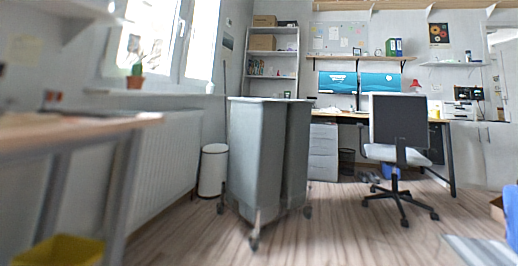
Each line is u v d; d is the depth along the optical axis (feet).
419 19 9.606
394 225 4.742
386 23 9.784
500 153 6.934
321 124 7.405
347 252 3.842
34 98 2.535
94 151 3.234
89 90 3.037
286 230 4.389
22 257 2.224
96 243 2.439
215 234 4.163
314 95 9.612
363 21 9.914
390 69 9.361
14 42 2.356
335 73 9.176
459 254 3.899
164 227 4.303
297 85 8.992
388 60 9.280
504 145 6.962
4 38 2.282
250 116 4.441
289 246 3.926
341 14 10.178
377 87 8.816
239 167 4.500
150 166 3.870
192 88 5.737
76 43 2.963
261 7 10.862
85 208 3.124
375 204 5.655
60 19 2.773
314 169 7.023
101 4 2.703
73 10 2.553
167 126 4.303
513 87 10.851
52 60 2.699
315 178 7.060
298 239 4.130
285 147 4.835
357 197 6.010
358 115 7.033
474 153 7.038
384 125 5.206
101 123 1.942
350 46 9.772
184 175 4.905
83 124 1.820
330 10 10.252
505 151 6.926
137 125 2.332
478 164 6.962
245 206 4.146
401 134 5.078
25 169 2.469
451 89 8.855
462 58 9.029
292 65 9.958
